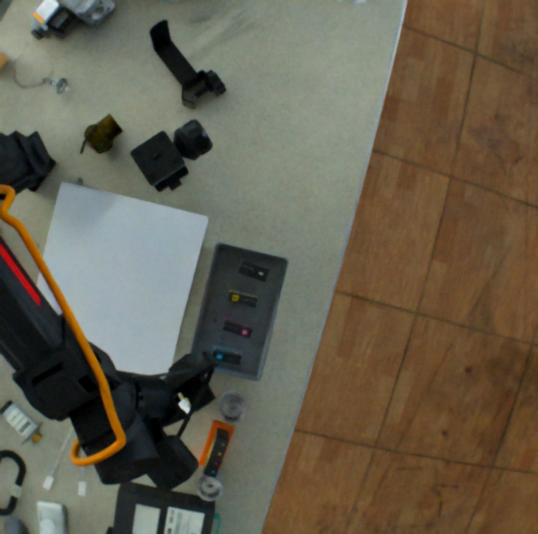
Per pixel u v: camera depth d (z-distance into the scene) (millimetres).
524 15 1673
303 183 825
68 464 805
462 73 1658
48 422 803
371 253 1642
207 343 813
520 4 1673
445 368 1658
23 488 800
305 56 824
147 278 808
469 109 1660
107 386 483
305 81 824
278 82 822
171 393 638
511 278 1670
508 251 1669
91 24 778
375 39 831
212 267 811
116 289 805
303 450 1633
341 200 828
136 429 523
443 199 1655
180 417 714
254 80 820
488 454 1670
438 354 1656
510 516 1679
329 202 827
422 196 1651
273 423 824
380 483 1648
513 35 1670
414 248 1650
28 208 800
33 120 800
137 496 767
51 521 771
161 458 576
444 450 1660
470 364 1663
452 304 1658
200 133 732
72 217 801
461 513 1667
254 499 823
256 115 820
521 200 1672
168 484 580
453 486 1664
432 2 1652
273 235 822
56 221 799
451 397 1660
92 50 804
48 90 801
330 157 827
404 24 1646
